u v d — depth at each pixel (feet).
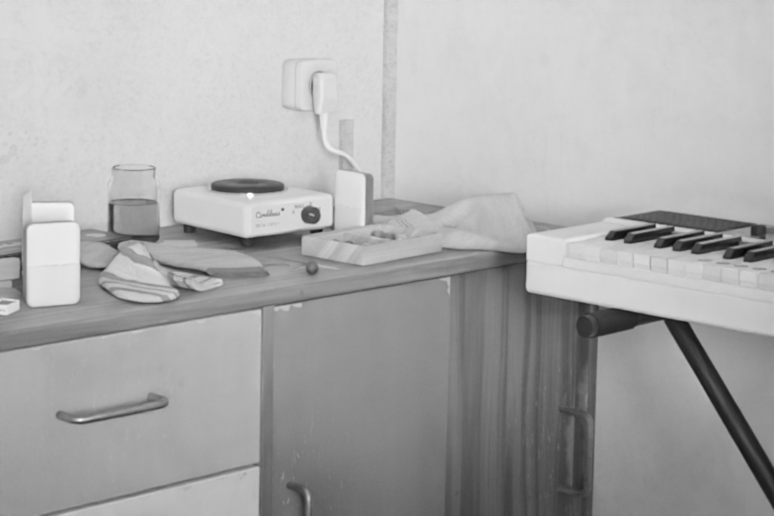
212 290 6.961
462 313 7.882
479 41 9.003
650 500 8.335
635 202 8.353
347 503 7.405
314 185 9.111
